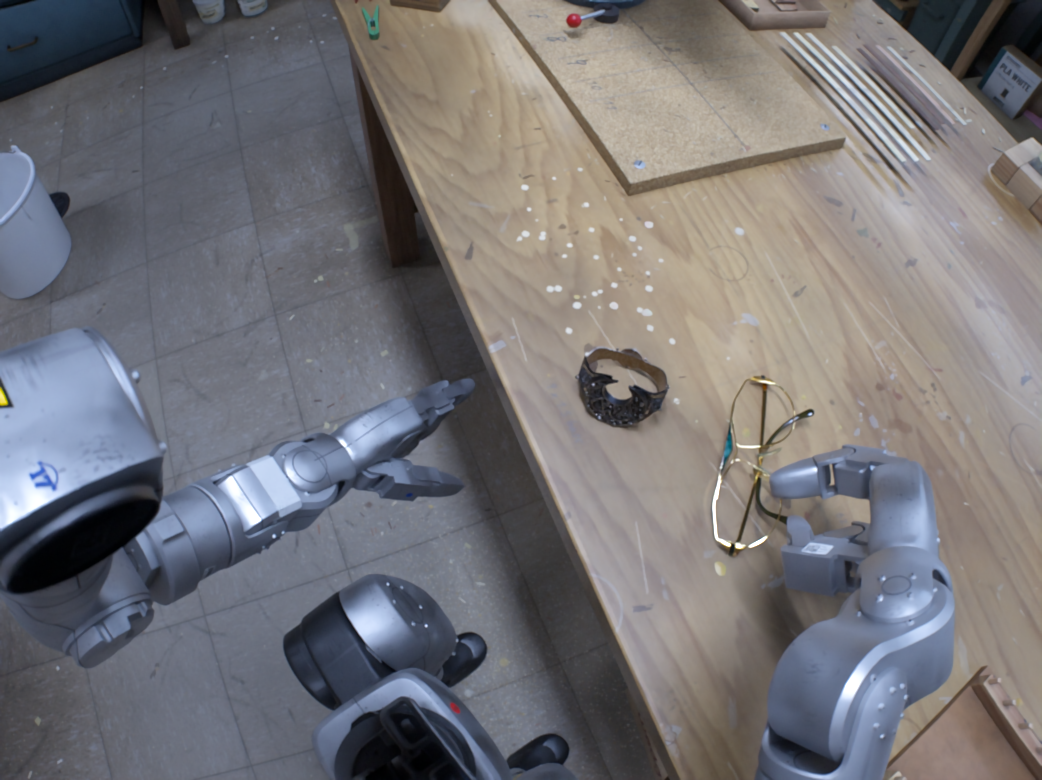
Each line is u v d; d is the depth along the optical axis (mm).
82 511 149
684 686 421
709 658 431
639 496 484
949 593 259
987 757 381
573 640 1188
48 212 1416
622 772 1075
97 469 148
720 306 563
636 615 444
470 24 743
